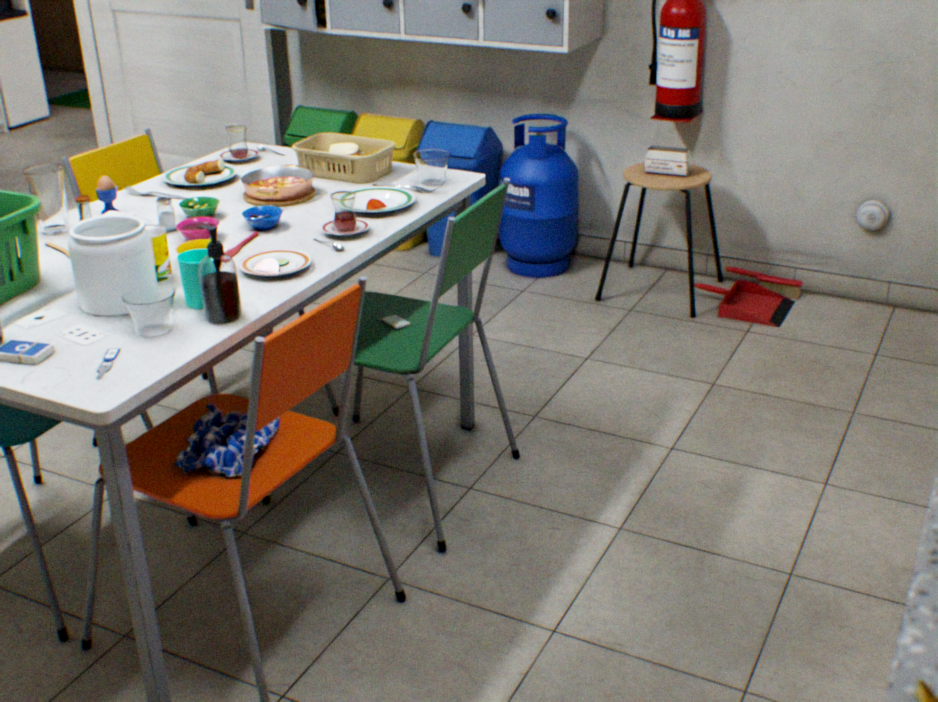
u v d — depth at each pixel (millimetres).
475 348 3649
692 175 3828
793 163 3875
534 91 4215
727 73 3854
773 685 2232
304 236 2474
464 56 4290
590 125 4166
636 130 4091
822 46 3675
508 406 3291
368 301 2889
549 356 3587
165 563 2628
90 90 5055
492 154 4226
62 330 2042
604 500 2837
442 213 2769
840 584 2517
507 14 3772
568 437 3124
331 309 1995
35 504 2862
